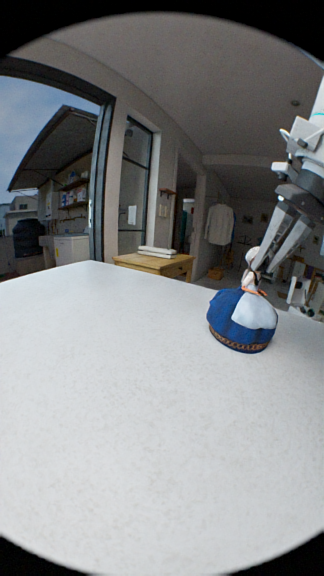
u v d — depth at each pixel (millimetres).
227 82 441
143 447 124
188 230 6893
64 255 1659
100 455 109
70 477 77
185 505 64
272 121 726
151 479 91
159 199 1446
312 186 117
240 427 142
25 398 146
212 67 321
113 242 1155
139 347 281
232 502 60
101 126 699
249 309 248
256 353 271
